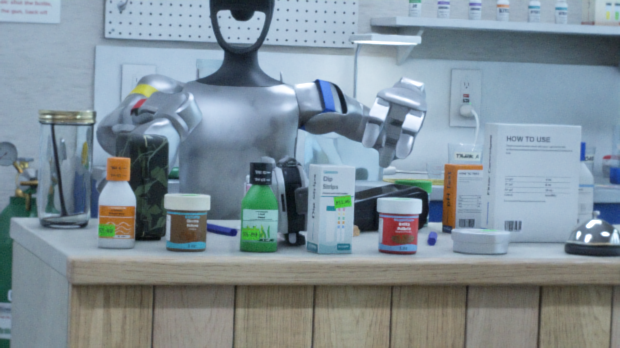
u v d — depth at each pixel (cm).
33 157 451.5
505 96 486.3
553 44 490.2
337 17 470.2
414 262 244.0
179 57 459.8
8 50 448.0
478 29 473.7
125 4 447.8
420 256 249.9
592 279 251.7
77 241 253.8
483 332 250.3
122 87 455.6
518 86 487.2
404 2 477.2
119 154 260.8
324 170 247.7
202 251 246.0
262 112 307.3
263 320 241.1
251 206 246.6
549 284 250.0
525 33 487.6
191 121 279.4
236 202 307.9
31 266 266.8
